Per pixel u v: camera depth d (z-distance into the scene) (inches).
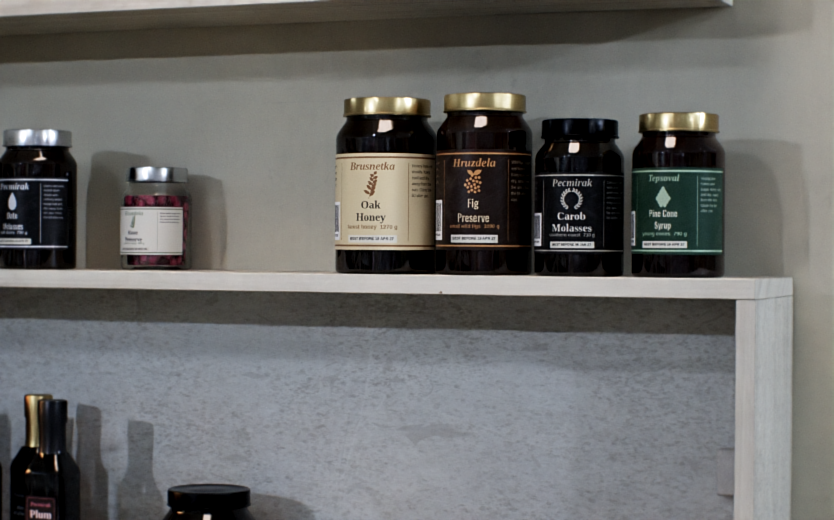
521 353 78.91
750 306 69.06
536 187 73.19
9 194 81.14
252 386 83.45
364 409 81.50
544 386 78.54
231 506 78.93
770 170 75.43
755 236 75.65
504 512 79.18
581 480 77.96
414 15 79.88
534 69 79.04
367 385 81.44
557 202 72.17
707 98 76.36
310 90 82.77
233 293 83.79
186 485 81.29
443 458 80.17
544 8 77.19
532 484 78.73
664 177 70.67
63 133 81.84
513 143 73.66
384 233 74.80
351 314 81.72
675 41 76.84
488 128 73.38
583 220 71.89
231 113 84.18
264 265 83.58
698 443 76.17
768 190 75.46
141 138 85.84
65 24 83.70
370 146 74.90
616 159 72.49
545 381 78.53
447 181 74.01
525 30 79.18
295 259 83.03
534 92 79.04
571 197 71.95
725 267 76.10
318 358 82.28
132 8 78.43
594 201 71.95
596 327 77.73
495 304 79.33
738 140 75.90
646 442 76.96
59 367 87.06
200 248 84.74
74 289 86.76
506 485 79.15
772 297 71.75
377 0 75.01
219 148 84.40
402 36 81.20
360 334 81.56
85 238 86.91
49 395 84.01
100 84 86.63
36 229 80.92
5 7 80.70
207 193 84.61
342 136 75.77
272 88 83.44
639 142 71.92
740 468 69.19
